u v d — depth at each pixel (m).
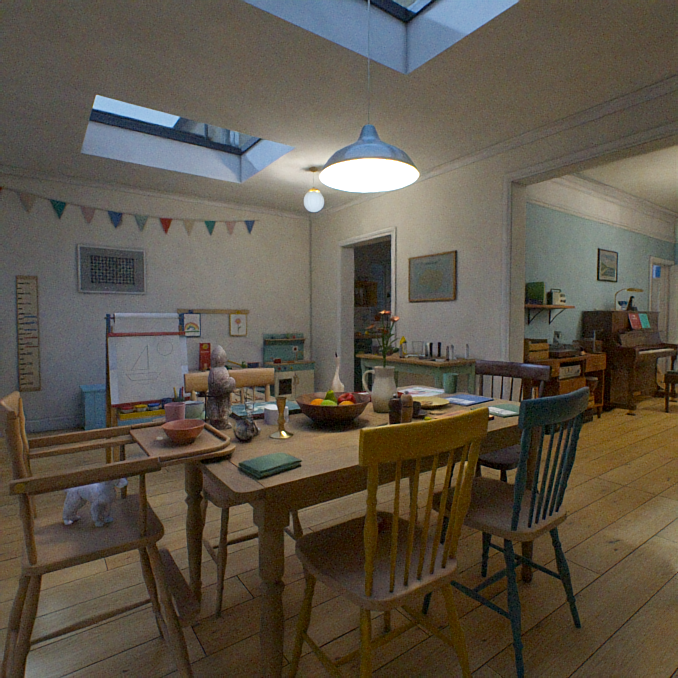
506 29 2.184
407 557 1.098
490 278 3.761
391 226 4.779
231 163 4.593
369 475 0.996
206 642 1.522
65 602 1.738
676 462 3.412
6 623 1.618
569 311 5.300
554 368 4.235
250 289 5.661
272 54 2.388
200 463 1.192
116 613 1.424
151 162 4.133
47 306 4.382
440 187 4.194
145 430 1.424
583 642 1.520
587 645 1.506
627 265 6.227
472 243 3.905
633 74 2.589
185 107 2.986
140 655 1.464
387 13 2.488
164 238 5.017
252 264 5.666
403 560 1.247
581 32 2.208
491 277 3.752
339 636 1.550
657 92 2.718
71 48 2.333
